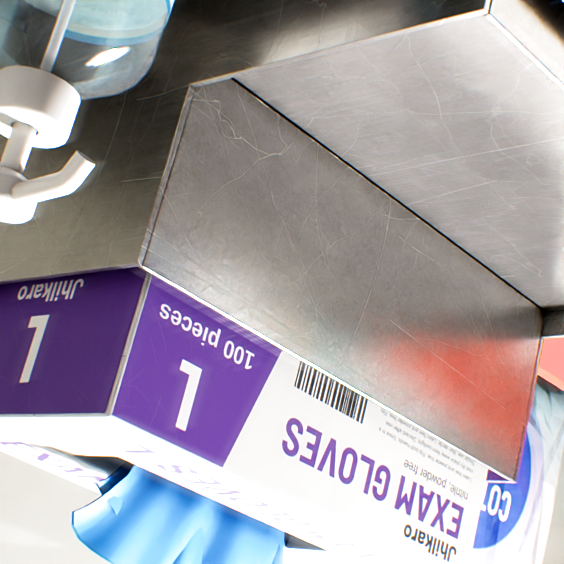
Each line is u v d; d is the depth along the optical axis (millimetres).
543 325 705
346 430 601
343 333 592
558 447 1027
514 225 621
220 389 548
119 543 591
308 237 581
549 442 1014
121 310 528
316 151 589
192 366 539
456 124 547
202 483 576
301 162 582
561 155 549
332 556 668
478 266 668
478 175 583
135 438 527
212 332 548
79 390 525
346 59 520
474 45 490
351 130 573
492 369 669
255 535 637
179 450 531
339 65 526
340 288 593
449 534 648
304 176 582
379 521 612
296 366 581
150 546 598
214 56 536
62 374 537
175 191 529
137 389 518
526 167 566
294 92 554
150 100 553
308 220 582
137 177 536
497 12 448
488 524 940
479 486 668
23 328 570
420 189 610
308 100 558
